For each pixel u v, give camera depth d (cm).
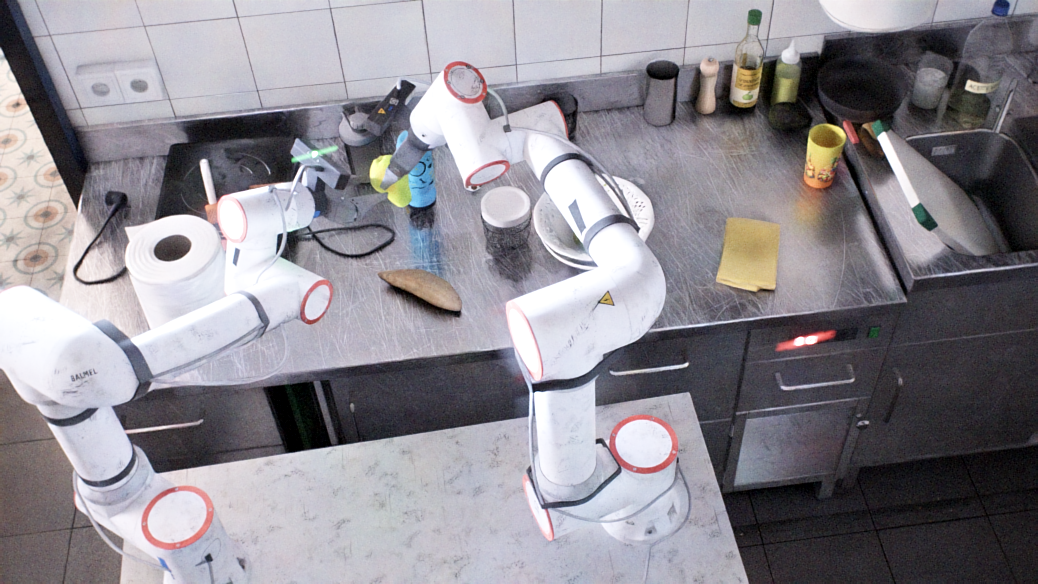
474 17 252.4
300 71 257.3
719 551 200.2
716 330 232.0
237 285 189.2
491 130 182.5
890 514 296.7
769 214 249.9
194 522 182.7
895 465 306.4
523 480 192.6
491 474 211.8
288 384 237.1
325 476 212.4
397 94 194.6
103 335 156.2
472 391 239.1
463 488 209.9
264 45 250.9
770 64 270.4
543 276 239.7
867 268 238.8
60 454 315.8
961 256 234.3
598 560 199.7
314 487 210.9
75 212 378.7
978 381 264.8
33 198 383.7
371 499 208.9
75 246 249.1
